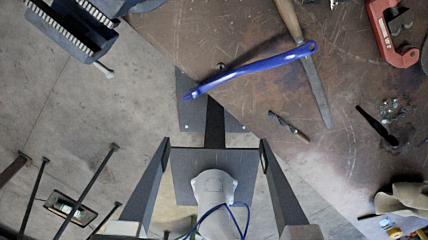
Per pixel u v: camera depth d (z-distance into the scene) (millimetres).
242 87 496
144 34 437
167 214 2209
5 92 1493
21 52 1328
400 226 801
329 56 450
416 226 804
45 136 1711
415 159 603
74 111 1572
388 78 469
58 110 1570
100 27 362
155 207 2152
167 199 2074
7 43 1294
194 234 2019
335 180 652
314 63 460
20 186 2094
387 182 657
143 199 143
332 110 520
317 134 560
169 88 1460
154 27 430
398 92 487
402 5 385
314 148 585
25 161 1834
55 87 1467
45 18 279
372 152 590
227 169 853
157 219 2267
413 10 388
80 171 1918
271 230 2336
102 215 2283
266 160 178
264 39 438
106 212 2246
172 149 806
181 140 1687
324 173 636
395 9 371
